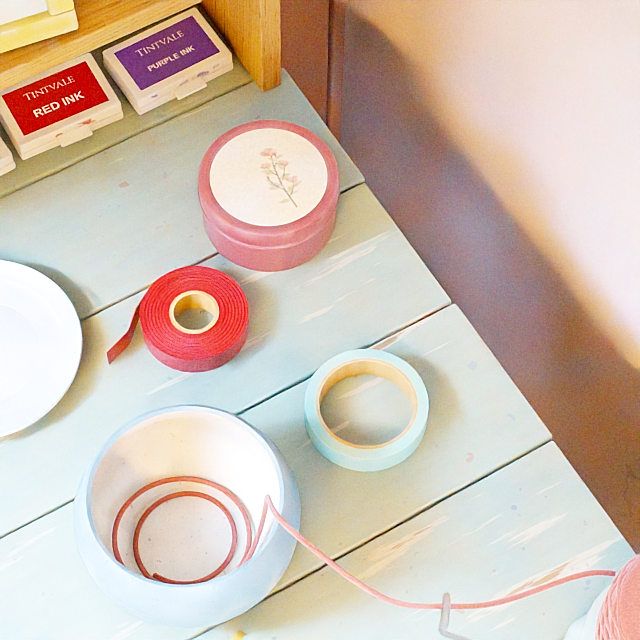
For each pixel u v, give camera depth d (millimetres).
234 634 1091
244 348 1192
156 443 1114
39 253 1228
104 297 1211
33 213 1245
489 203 1465
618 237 1276
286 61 1571
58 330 1187
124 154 1271
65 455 1151
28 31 1111
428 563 1116
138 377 1180
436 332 1201
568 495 1141
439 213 1581
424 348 1194
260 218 1184
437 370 1186
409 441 1137
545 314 1467
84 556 1045
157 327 1178
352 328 1201
